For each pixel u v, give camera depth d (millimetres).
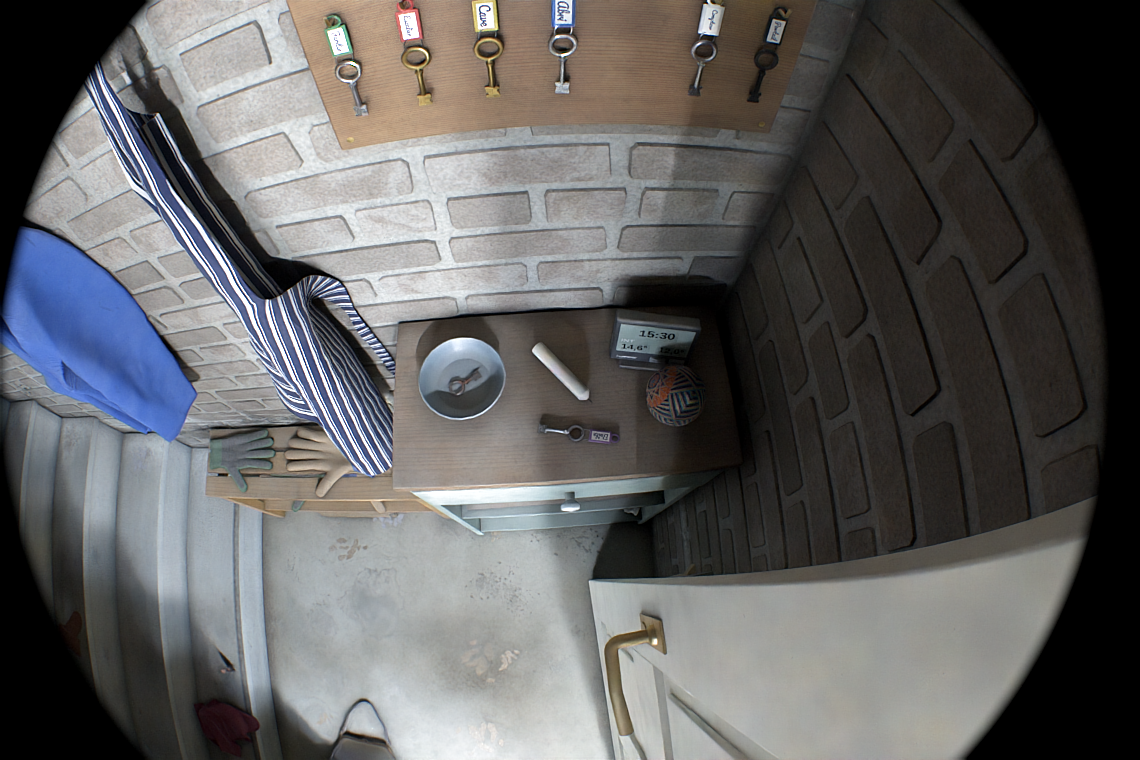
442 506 972
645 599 567
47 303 452
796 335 588
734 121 446
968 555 94
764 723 218
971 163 238
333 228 583
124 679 944
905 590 116
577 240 664
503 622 1455
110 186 397
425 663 1396
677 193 579
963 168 249
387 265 674
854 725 131
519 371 788
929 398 336
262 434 1229
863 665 134
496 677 1385
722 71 386
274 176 482
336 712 1308
